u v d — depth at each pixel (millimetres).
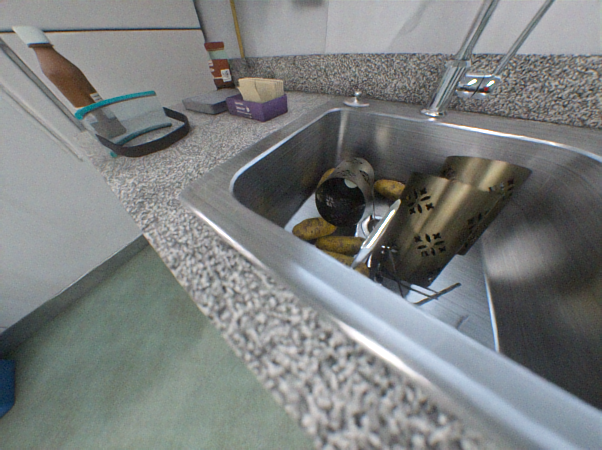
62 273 861
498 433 57
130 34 429
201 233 136
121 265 1104
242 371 715
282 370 76
